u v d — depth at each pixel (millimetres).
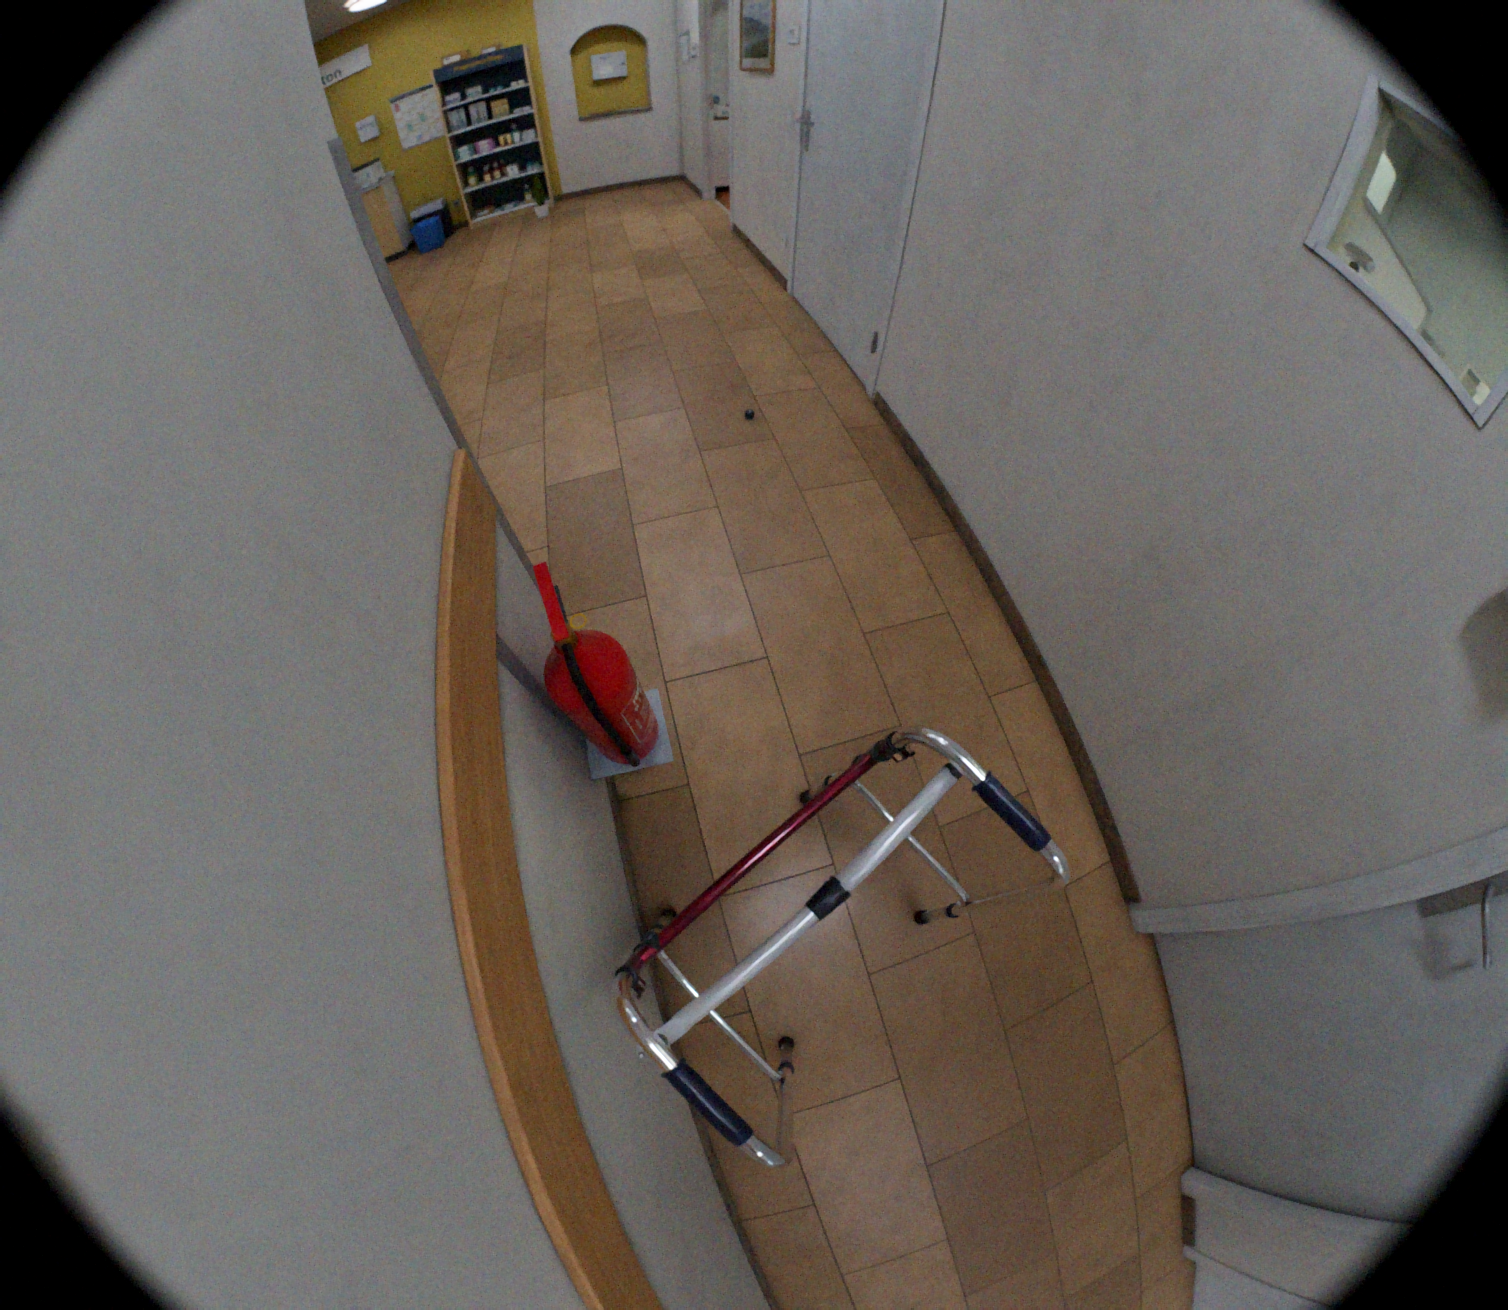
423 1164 182
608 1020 660
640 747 1044
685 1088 388
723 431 1907
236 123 99
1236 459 627
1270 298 417
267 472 243
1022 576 1411
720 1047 1006
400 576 440
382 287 406
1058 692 1348
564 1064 457
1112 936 1086
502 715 655
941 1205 766
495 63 2096
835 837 1245
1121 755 1125
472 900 393
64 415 67
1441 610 271
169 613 153
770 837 688
